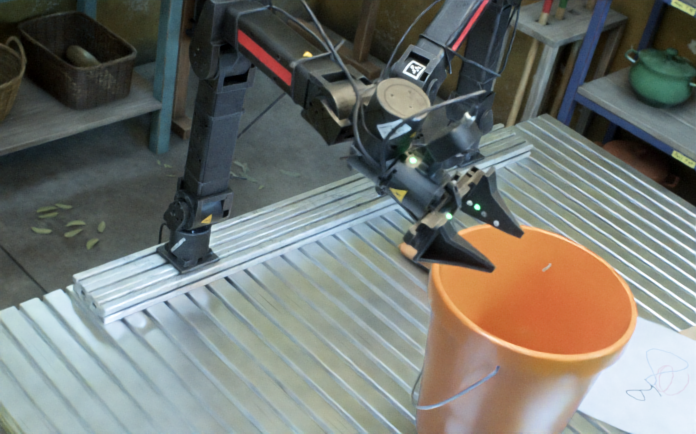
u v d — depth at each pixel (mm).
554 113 3399
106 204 2986
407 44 3900
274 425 1411
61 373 1416
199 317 1556
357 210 1799
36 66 3036
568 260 1408
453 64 3774
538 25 3007
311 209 1783
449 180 1143
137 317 1532
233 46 1317
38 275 2694
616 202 2037
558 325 1446
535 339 1476
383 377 1524
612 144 3154
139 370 1456
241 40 1298
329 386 1490
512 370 1219
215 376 1465
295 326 1578
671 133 2839
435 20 1666
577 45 3253
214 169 1474
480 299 1457
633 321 1283
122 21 3501
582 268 1399
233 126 1440
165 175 3153
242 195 3142
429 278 1306
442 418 1353
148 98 3127
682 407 1582
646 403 1574
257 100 3610
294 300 1626
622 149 3127
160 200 3048
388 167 1143
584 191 2043
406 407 1483
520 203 1968
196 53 1360
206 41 1332
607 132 3365
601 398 1569
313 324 1589
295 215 1761
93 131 3275
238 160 3290
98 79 2974
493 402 1278
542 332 1466
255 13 1301
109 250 2826
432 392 1355
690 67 2903
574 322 1425
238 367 1487
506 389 1257
